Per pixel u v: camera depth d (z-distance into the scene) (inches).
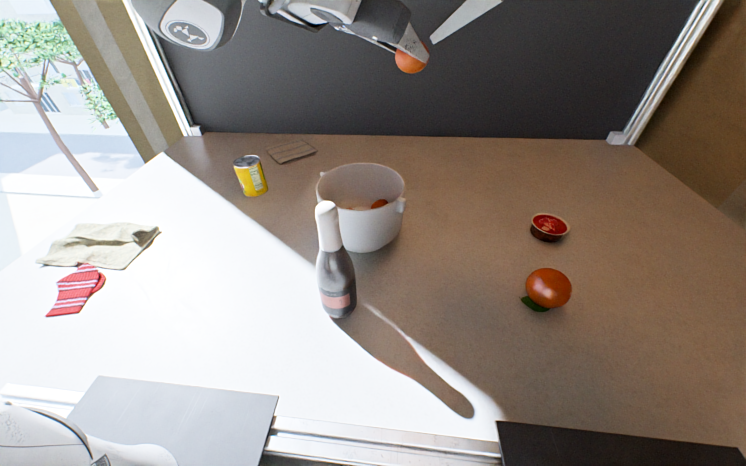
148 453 13.57
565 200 32.82
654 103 38.60
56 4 44.61
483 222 30.36
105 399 16.76
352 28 13.28
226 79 44.03
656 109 41.98
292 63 41.56
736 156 31.53
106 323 22.58
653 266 25.33
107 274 26.38
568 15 34.77
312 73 42.15
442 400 17.89
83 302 23.95
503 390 18.22
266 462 15.84
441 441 15.02
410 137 46.44
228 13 10.52
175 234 30.28
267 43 40.23
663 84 37.30
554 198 33.16
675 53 34.96
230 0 10.21
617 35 35.51
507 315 22.14
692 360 19.27
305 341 21.02
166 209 33.63
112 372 19.73
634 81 38.46
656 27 34.61
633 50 36.30
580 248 27.18
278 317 22.56
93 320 22.82
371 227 23.81
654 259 25.92
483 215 31.22
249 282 25.23
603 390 18.06
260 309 23.15
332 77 42.21
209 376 19.35
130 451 12.62
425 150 42.93
